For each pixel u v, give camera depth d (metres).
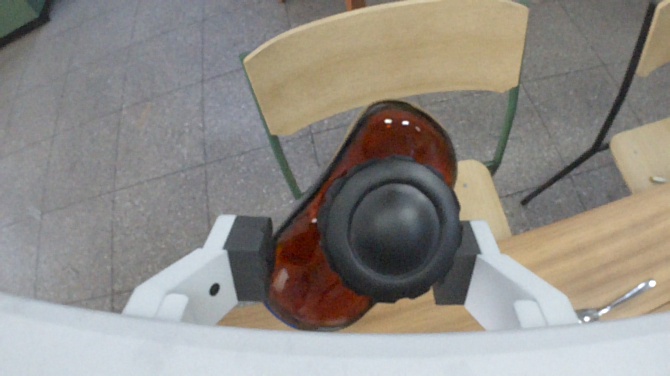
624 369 0.055
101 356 0.057
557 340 0.063
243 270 0.101
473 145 1.339
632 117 1.318
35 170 1.529
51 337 0.058
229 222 0.107
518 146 1.319
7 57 1.986
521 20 0.536
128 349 0.059
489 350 0.062
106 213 1.383
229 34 1.717
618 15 1.554
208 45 1.703
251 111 1.504
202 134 1.485
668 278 0.396
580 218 0.445
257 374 0.057
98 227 1.360
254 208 1.325
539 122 1.351
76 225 1.376
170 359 0.058
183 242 1.298
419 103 1.436
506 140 0.751
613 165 1.246
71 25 1.984
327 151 1.390
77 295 1.248
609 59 1.446
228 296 0.102
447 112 1.407
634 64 0.604
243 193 1.354
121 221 1.360
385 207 0.085
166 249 1.293
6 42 2.048
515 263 0.093
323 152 1.390
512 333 0.065
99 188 1.437
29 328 0.059
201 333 0.064
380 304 0.431
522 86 1.425
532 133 1.335
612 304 0.386
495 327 0.095
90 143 1.546
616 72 1.415
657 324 0.063
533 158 1.293
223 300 0.100
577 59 1.459
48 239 1.363
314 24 0.525
